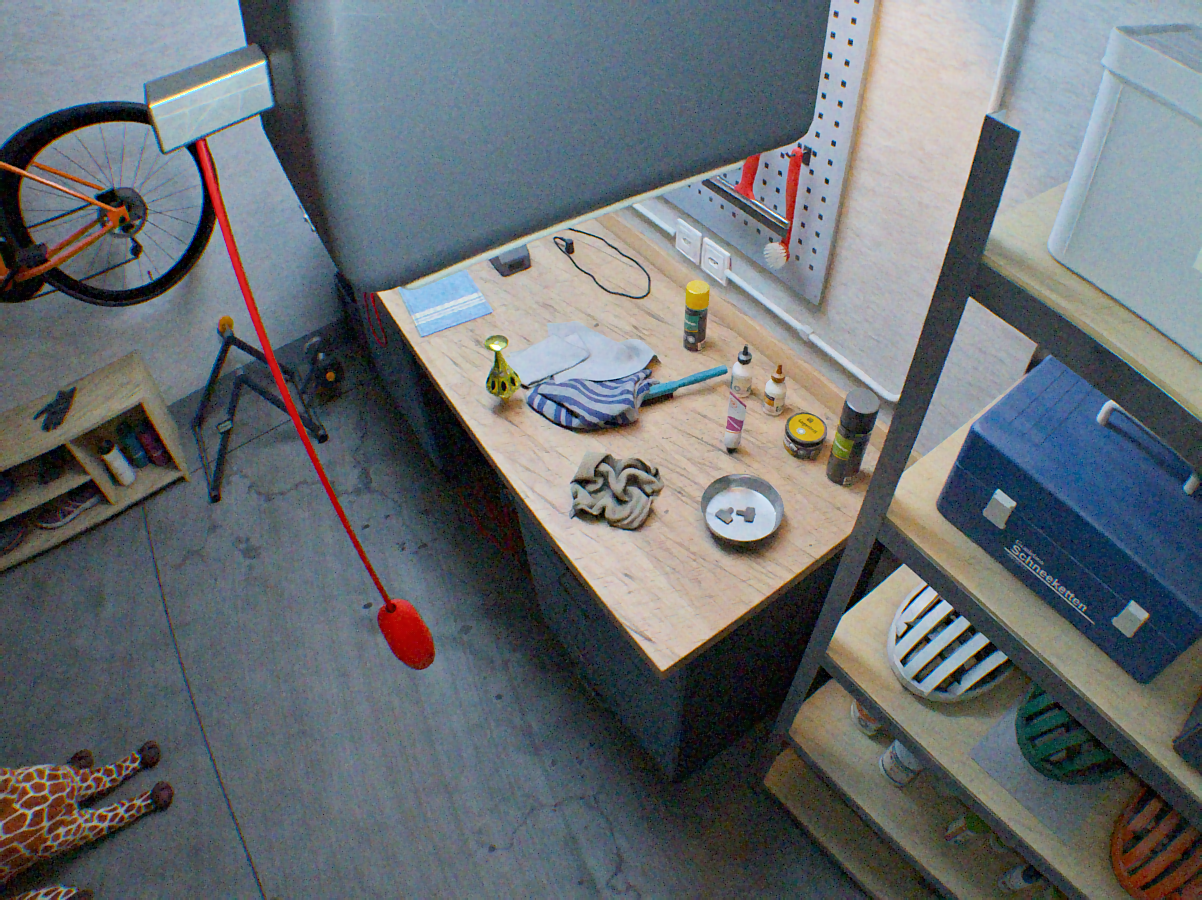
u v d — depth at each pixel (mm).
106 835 1427
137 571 1994
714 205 1566
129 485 2163
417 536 2278
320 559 2166
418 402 2155
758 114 265
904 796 1330
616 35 204
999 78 917
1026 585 814
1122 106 491
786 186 1314
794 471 1435
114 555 2018
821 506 1380
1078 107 858
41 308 1796
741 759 1863
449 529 2312
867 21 1044
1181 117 453
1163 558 666
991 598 800
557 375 1556
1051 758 1010
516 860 1594
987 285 620
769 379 1612
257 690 1803
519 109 198
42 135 1400
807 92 275
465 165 198
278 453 2451
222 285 2308
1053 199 703
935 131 1069
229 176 2094
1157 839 828
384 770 1715
